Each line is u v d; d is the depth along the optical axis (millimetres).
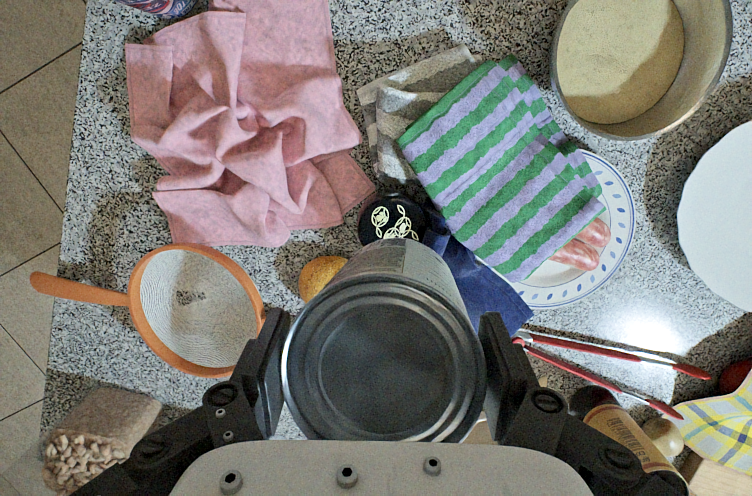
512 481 95
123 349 527
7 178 1232
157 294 499
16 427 1482
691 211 464
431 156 410
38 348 1394
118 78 436
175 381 542
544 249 430
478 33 431
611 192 464
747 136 442
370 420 156
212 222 479
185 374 540
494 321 159
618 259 485
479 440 554
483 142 413
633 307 525
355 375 154
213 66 422
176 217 477
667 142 467
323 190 456
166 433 122
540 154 429
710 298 524
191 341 513
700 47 397
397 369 153
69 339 522
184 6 400
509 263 432
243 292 489
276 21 422
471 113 404
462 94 402
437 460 97
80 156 458
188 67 430
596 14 399
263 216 445
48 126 1192
